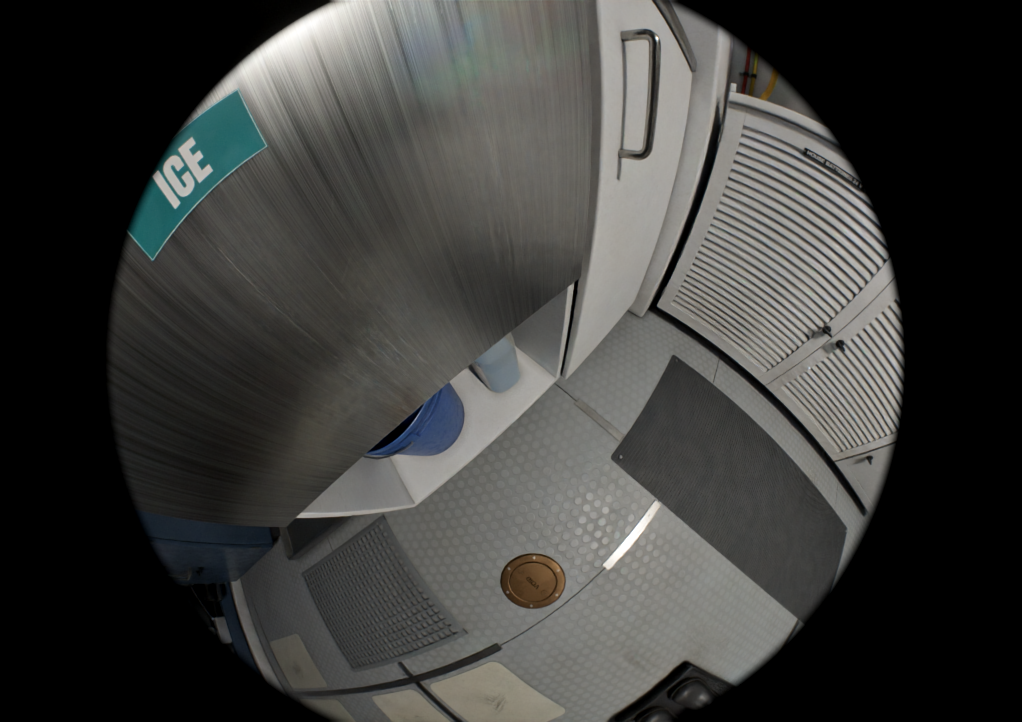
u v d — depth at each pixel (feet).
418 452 1.297
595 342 1.856
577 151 0.364
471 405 1.843
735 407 1.490
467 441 1.656
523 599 1.022
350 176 0.165
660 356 2.102
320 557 1.220
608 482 1.515
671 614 0.593
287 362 0.241
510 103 0.199
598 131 0.356
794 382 0.919
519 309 0.662
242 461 0.203
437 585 1.149
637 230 0.991
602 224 0.680
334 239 0.207
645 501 1.329
